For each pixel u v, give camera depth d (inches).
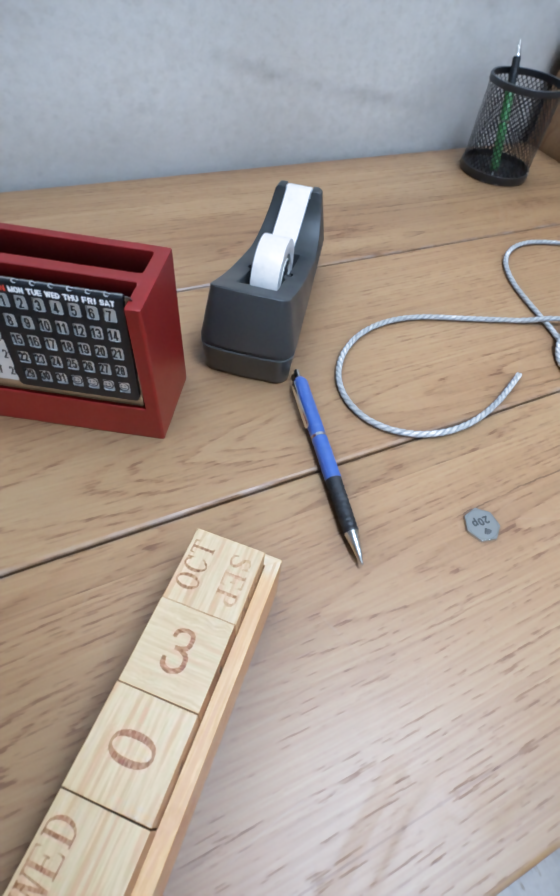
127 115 18.37
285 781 7.67
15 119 17.05
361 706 8.44
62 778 7.43
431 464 11.91
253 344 12.12
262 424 12.18
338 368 13.48
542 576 10.32
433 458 12.03
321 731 8.15
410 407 13.05
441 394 13.48
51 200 17.86
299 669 8.71
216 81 18.76
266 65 19.07
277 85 19.77
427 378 13.83
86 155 18.79
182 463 11.22
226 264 16.39
